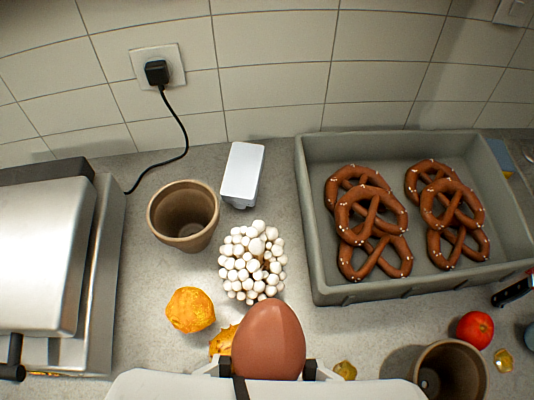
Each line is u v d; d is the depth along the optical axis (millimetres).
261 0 445
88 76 517
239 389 180
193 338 487
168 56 500
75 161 492
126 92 560
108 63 503
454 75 583
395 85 602
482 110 669
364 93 617
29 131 597
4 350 374
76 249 396
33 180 474
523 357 436
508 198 515
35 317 332
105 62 500
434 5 455
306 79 580
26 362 368
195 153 689
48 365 368
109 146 670
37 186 436
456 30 495
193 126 653
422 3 453
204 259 559
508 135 712
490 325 423
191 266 553
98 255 462
